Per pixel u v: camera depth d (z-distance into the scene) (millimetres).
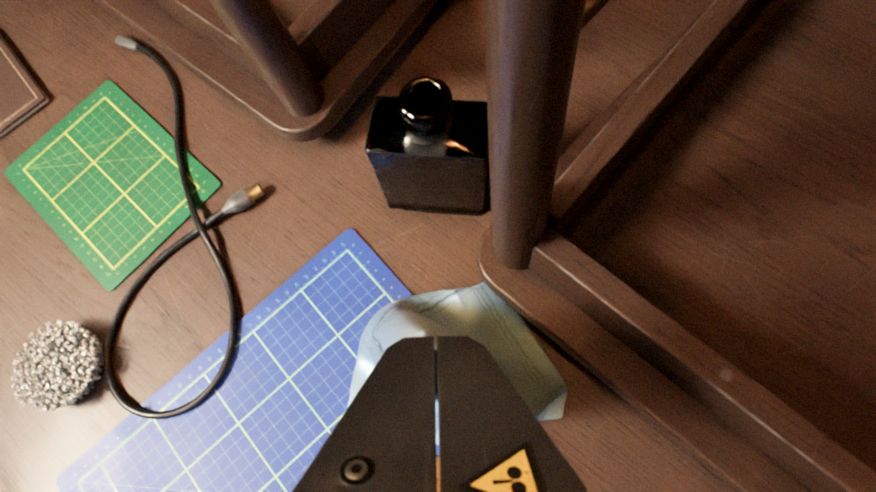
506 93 171
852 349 334
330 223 449
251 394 408
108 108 507
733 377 289
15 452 415
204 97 503
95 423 416
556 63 155
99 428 414
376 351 331
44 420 420
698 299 352
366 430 137
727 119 391
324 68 430
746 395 286
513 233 298
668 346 298
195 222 448
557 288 357
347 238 440
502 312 406
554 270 329
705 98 398
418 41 498
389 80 488
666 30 475
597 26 483
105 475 400
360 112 480
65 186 484
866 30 402
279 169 470
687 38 358
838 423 321
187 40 465
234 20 320
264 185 467
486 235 381
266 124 443
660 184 380
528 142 197
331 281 430
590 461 372
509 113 181
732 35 412
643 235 370
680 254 363
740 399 285
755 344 340
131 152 489
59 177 488
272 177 468
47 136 504
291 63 370
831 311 342
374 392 149
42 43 544
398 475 124
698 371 292
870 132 376
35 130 510
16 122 511
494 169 234
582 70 471
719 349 341
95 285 453
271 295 432
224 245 452
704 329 346
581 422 380
